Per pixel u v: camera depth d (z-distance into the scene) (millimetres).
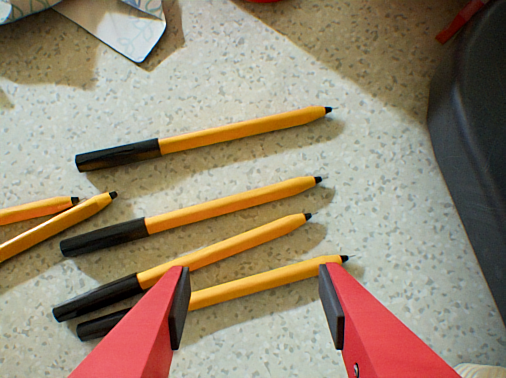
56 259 244
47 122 261
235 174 247
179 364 229
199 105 257
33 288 242
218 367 227
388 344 98
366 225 237
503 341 221
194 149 252
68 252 237
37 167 256
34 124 261
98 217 247
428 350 95
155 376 106
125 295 231
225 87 258
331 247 236
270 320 230
